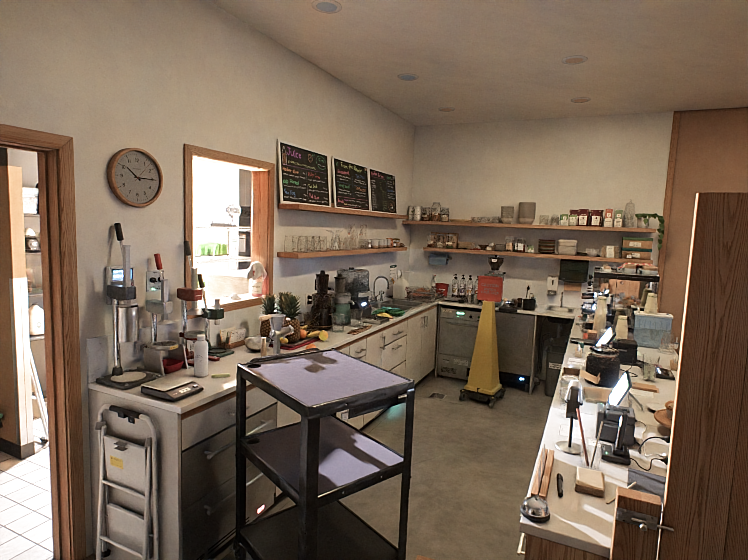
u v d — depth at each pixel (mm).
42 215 2182
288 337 3150
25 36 1957
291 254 3565
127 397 2206
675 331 4994
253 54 3207
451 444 3821
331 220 4324
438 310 5522
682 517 1124
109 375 2384
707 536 1104
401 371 4566
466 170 5788
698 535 1112
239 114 3132
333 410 1849
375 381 2117
